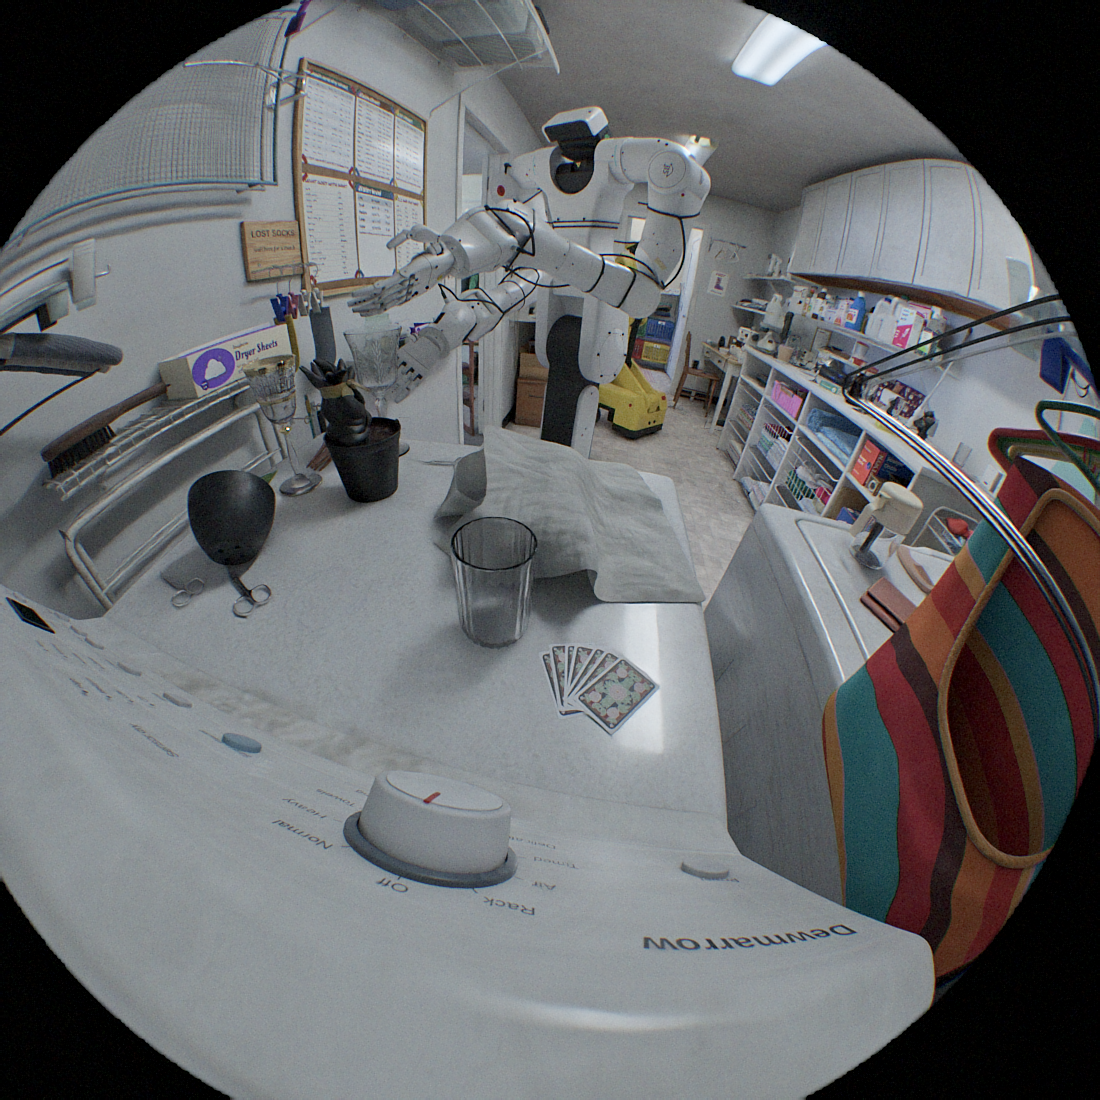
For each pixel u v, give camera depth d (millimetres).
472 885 104
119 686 163
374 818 117
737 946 73
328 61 367
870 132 593
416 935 69
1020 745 93
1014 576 121
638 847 180
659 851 175
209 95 202
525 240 539
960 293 666
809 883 261
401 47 505
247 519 356
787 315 1950
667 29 487
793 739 386
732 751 530
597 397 963
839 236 1410
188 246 402
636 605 378
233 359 517
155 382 453
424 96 753
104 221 223
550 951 73
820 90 495
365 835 116
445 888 99
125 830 61
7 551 247
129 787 76
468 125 1177
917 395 1267
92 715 104
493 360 2563
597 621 360
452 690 297
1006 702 118
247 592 354
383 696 288
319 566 397
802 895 105
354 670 303
